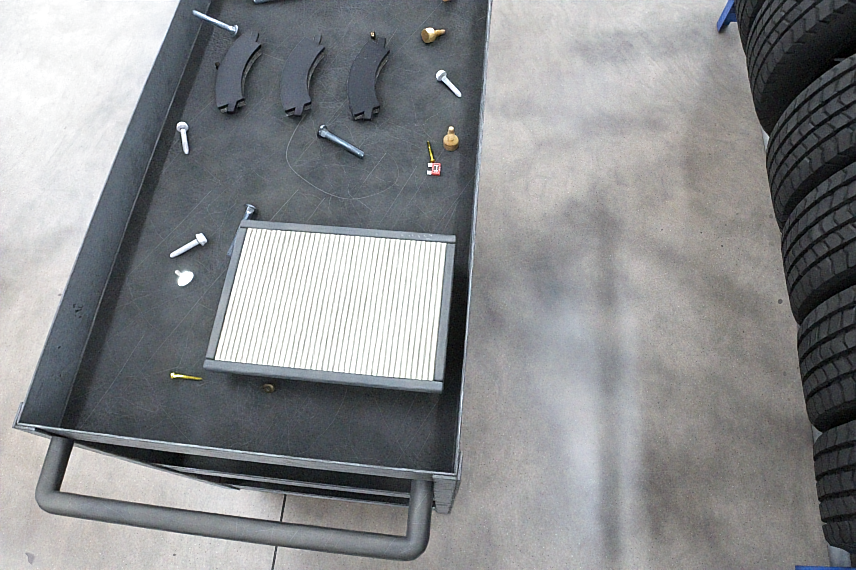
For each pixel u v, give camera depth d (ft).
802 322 4.287
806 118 4.019
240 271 2.358
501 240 5.495
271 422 2.257
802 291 3.919
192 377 2.326
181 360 2.370
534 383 4.923
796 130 4.082
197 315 2.451
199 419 2.268
